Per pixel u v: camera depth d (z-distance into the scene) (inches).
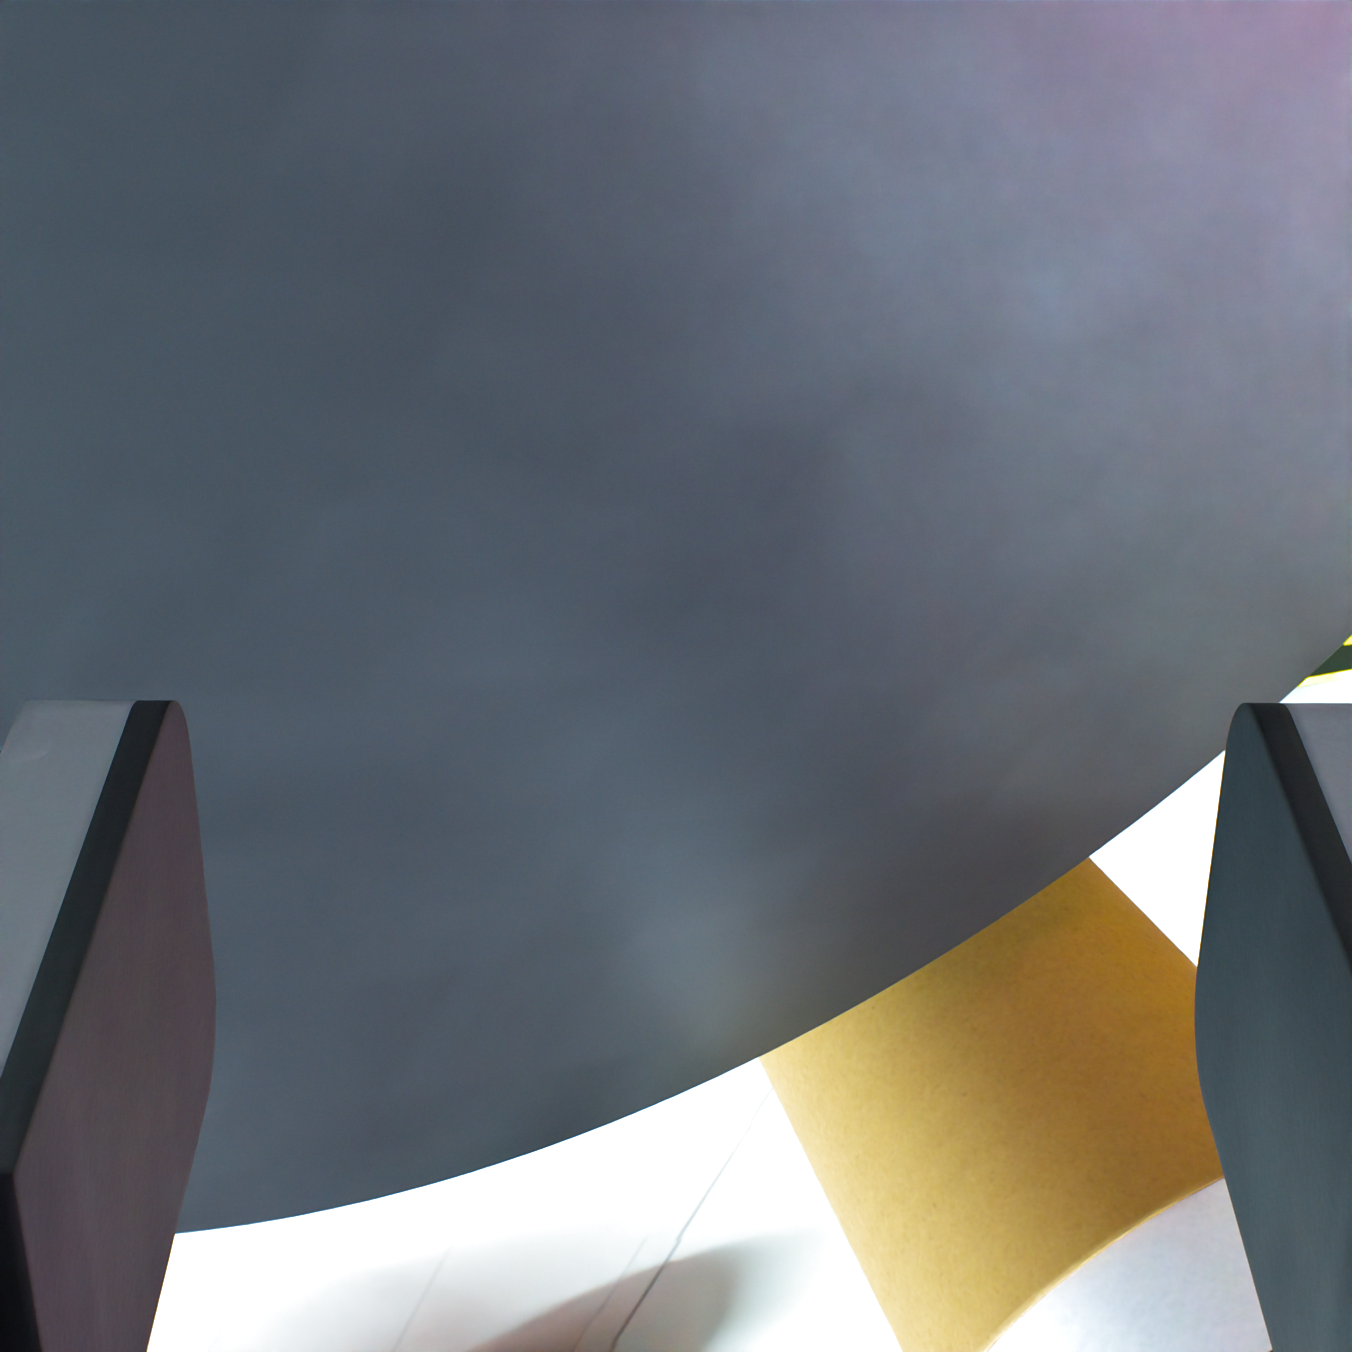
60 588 6.85
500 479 7.41
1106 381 8.57
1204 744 11.05
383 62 6.05
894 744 9.71
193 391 6.55
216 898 8.28
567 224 6.76
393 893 8.78
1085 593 9.57
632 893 9.58
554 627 8.08
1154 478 9.19
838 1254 18.81
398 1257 15.21
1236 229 8.28
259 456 6.84
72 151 5.80
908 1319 12.50
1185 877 16.73
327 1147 9.90
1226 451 9.29
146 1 5.60
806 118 6.90
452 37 6.10
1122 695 10.33
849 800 9.87
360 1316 15.57
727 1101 15.85
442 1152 10.41
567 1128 10.80
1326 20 7.69
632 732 8.76
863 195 7.25
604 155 6.64
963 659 9.49
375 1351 16.06
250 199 6.16
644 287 7.09
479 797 8.59
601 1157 15.56
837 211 7.25
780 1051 13.23
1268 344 8.89
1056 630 9.67
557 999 9.91
